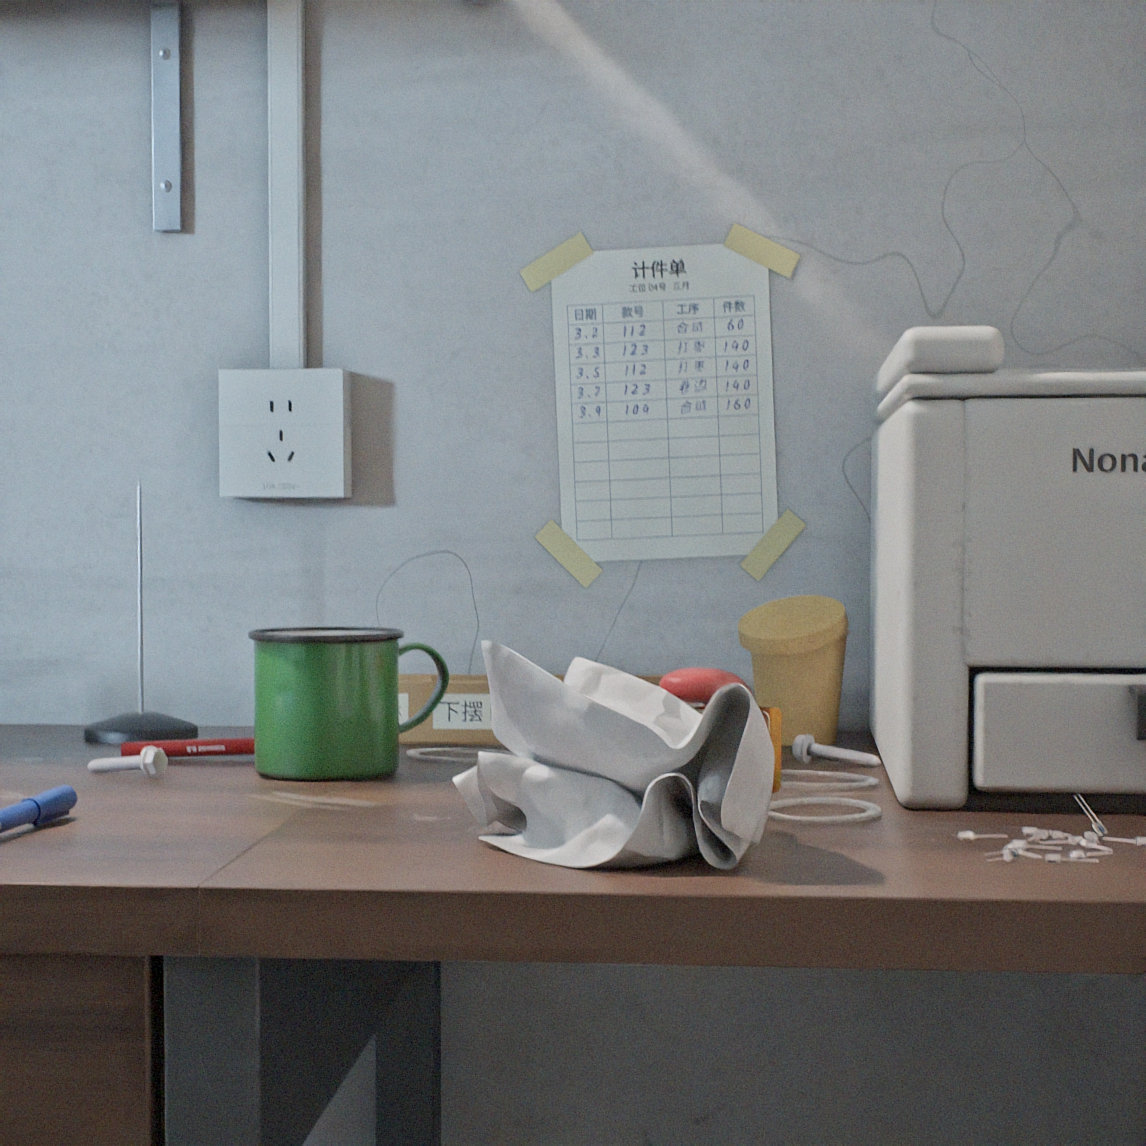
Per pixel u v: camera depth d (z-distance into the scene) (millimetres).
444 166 1472
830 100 1443
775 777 1116
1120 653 1039
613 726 890
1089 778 1041
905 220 1442
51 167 1499
